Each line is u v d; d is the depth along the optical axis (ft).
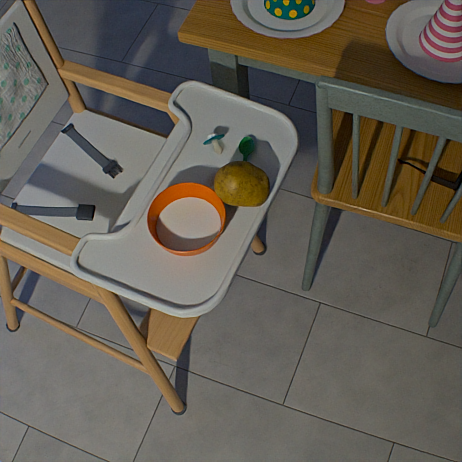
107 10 7.869
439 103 3.950
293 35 4.167
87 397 5.711
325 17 4.255
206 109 4.182
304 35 4.156
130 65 7.422
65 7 7.953
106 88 4.387
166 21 7.711
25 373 5.836
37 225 3.901
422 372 5.643
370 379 5.647
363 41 4.176
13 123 4.200
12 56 3.963
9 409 5.685
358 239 6.267
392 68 4.061
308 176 6.613
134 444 5.501
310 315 5.951
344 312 5.944
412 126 3.589
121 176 4.606
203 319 5.992
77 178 4.621
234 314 5.998
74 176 4.631
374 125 5.043
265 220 6.416
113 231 3.868
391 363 5.700
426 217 4.658
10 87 4.040
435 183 4.781
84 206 4.471
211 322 5.975
